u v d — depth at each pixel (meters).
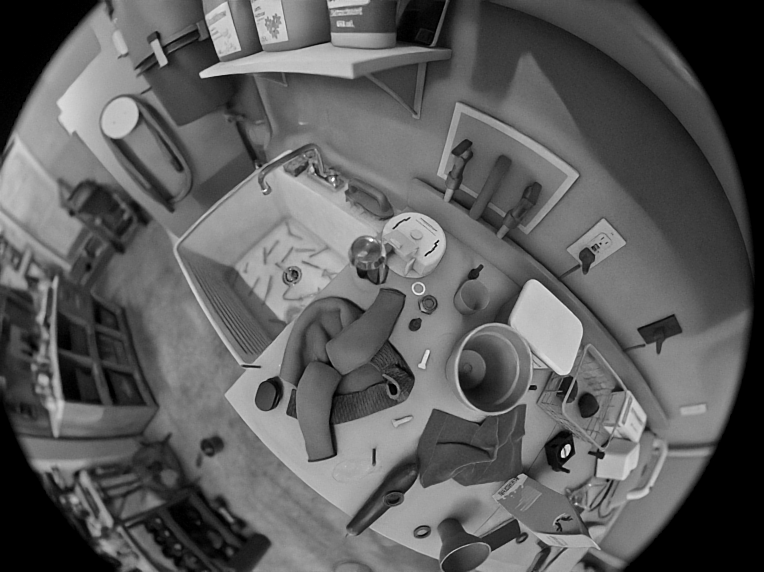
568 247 0.322
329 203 0.636
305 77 0.433
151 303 1.411
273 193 0.841
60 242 0.969
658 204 0.122
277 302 0.826
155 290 1.462
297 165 0.660
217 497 0.787
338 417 0.342
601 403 0.314
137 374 1.064
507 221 0.355
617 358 0.298
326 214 0.706
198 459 0.788
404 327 0.430
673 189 0.085
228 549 0.507
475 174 0.372
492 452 0.288
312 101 0.503
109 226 1.665
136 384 1.018
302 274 0.873
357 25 0.149
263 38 0.207
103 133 0.292
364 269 0.359
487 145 0.307
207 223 0.667
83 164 0.895
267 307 0.818
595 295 0.325
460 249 0.500
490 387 0.333
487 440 0.311
